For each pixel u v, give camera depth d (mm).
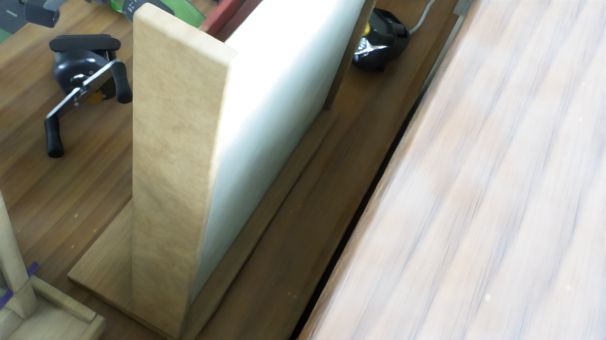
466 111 290
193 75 234
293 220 564
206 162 273
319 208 578
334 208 582
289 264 538
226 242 488
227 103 241
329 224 571
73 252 498
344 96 669
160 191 311
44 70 596
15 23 1621
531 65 322
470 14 338
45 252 493
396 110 675
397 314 222
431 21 780
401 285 229
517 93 306
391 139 649
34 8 509
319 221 570
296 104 459
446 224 250
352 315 217
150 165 297
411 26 765
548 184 276
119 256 493
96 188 536
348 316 217
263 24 262
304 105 501
